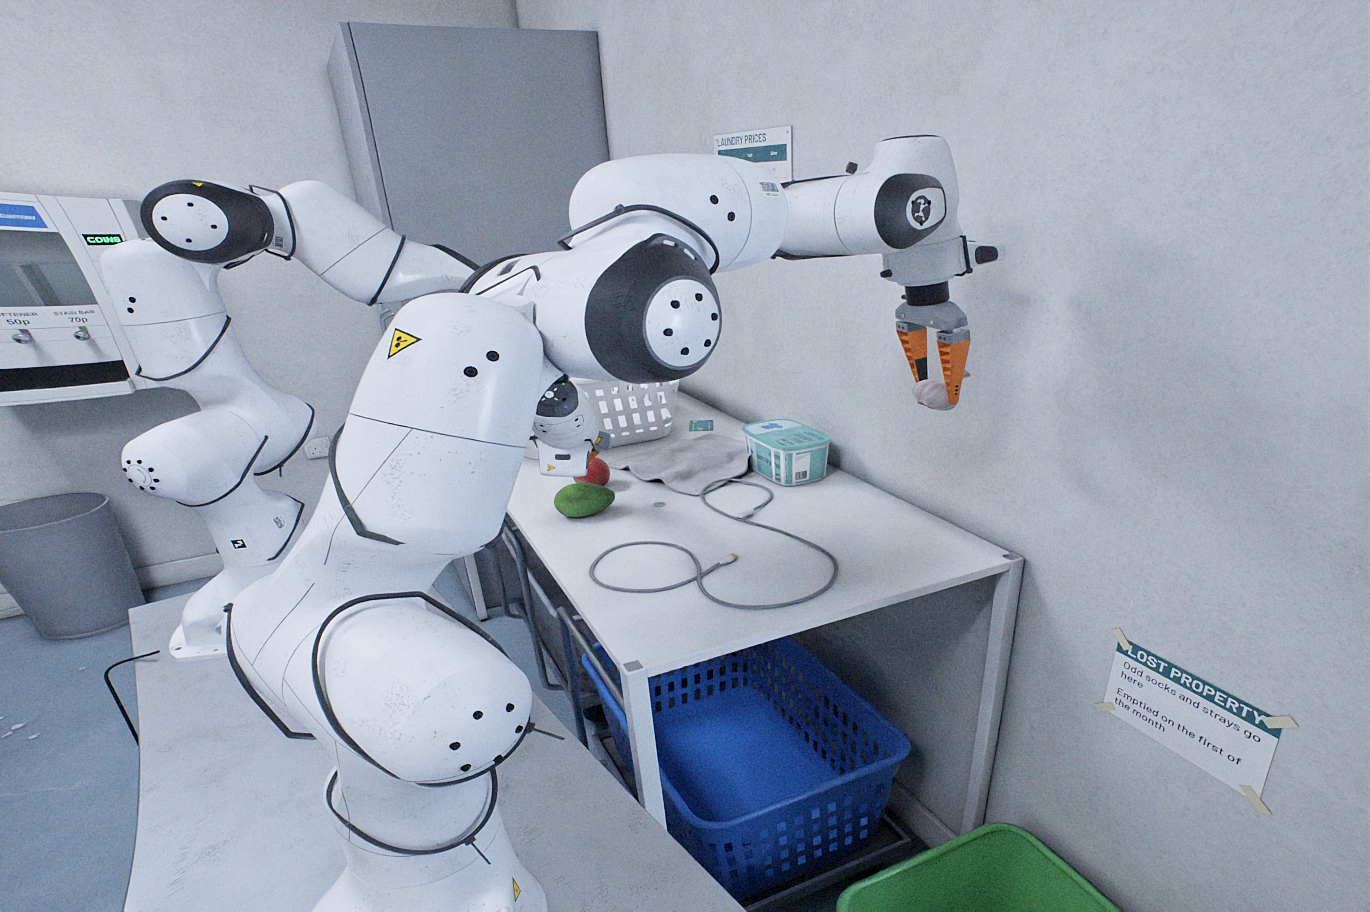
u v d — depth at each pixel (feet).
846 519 4.275
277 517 3.402
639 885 2.257
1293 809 2.926
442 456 1.559
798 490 4.693
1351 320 2.339
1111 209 2.935
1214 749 3.124
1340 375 2.399
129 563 8.347
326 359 8.989
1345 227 2.300
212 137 7.726
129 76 7.369
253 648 1.656
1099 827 3.810
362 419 1.573
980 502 3.979
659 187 1.835
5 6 7.078
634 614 3.417
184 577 9.180
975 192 3.496
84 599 7.942
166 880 2.376
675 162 1.906
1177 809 3.368
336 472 1.592
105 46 7.274
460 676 1.465
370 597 1.645
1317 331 2.423
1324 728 2.734
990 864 4.312
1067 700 3.796
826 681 5.235
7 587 7.782
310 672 1.533
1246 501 2.763
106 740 6.568
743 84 4.903
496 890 1.939
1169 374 2.905
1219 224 2.599
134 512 8.716
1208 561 2.953
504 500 1.705
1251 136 2.451
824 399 4.998
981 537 4.041
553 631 6.613
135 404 8.319
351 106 6.643
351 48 5.965
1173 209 2.724
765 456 4.803
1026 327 3.440
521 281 1.805
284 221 2.943
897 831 4.900
